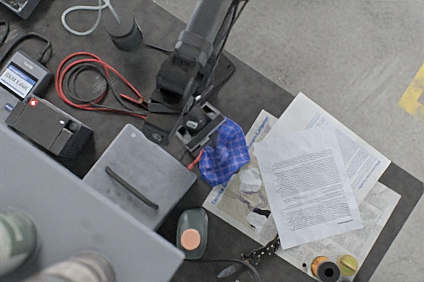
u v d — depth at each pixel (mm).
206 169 1034
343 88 1995
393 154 1959
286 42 2021
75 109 1069
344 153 1056
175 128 784
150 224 899
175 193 906
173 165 913
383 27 2030
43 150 1057
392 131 1971
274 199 1042
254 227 1035
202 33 725
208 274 1022
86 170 1051
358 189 1043
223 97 1073
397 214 1040
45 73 1042
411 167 1952
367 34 2026
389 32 2027
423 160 1955
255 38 2023
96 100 1066
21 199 440
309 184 1046
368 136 1968
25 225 411
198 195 1044
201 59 726
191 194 1045
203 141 853
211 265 1025
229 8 822
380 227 1035
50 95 1073
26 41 1090
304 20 2033
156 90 772
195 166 1053
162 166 913
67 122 937
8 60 1084
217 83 1066
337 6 2042
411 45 2019
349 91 1993
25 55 1054
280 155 1054
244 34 2025
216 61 890
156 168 912
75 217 438
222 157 988
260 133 1062
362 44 2020
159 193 906
